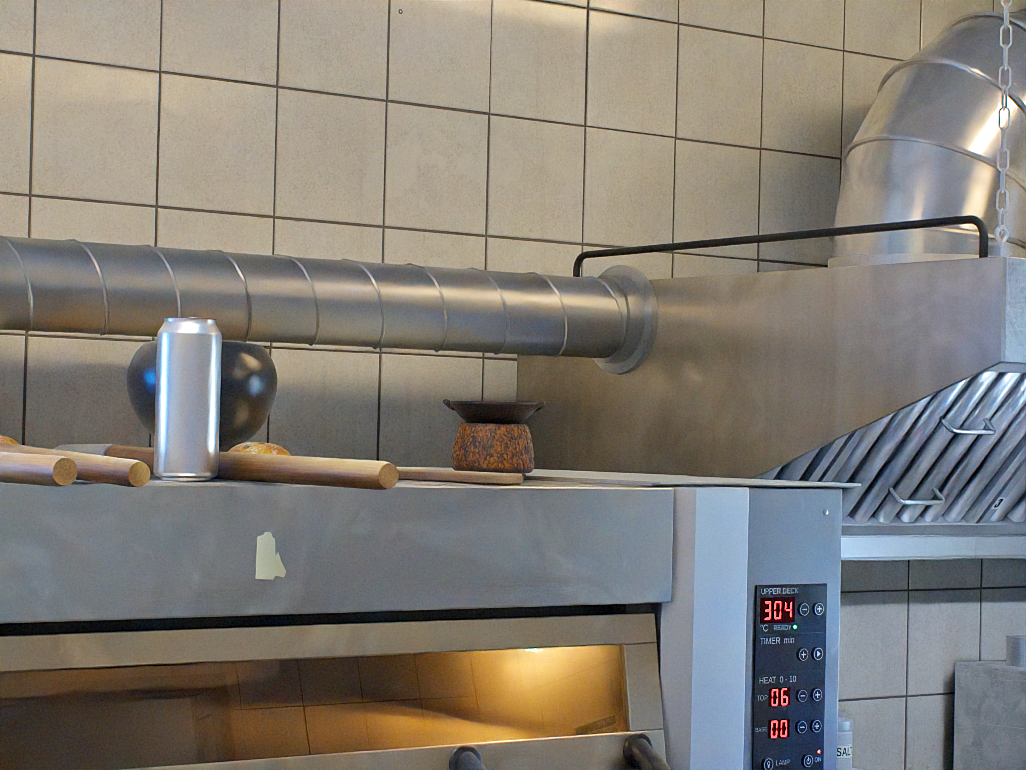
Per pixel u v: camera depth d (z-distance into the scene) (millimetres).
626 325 3456
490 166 3722
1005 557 4234
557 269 3804
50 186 3263
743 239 3344
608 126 3868
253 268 3127
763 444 3259
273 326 3148
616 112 3879
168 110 3374
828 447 3799
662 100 3939
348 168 3560
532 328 3368
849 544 3996
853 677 4210
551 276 3430
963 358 2956
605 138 3864
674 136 3957
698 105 3988
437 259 3660
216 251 3136
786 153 4113
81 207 3291
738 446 3302
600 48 3858
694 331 3389
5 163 3222
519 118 3759
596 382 3576
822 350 3168
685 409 3400
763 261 4081
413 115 3633
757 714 2741
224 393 2662
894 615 4274
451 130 3676
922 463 3965
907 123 3660
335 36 3546
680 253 3966
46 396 3259
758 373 3273
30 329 2981
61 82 3273
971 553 4180
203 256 3101
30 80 3245
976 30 3764
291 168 3499
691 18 3978
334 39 3545
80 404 3290
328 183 3538
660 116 3937
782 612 2765
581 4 3834
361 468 2201
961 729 4307
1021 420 4013
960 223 3003
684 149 3969
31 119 3248
